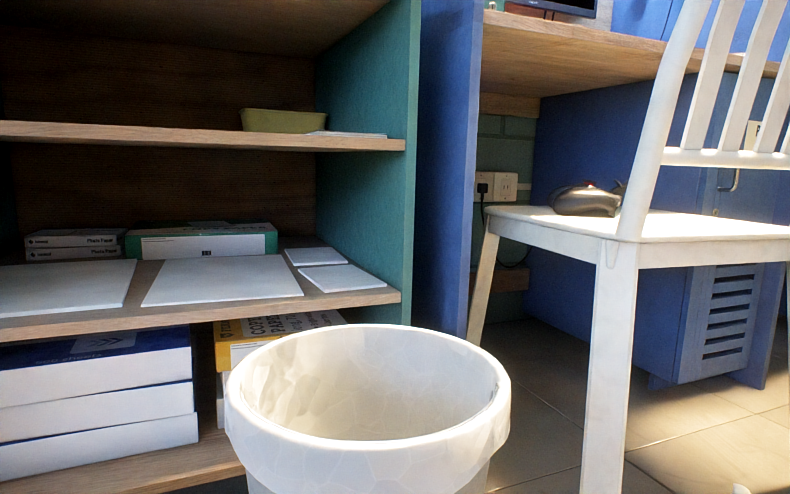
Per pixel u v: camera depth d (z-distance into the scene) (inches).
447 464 15.11
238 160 44.68
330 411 24.73
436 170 31.55
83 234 35.57
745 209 41.50
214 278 30.18
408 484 14.66
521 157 58.40
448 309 30.92
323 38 37.76
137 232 35.72
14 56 36.87
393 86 28.44
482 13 26.86
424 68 32.47
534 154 58.16
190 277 30.25
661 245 25.38
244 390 19.00
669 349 42.56
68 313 23.31
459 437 15.24
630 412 40.42
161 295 26.25
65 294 25.59
